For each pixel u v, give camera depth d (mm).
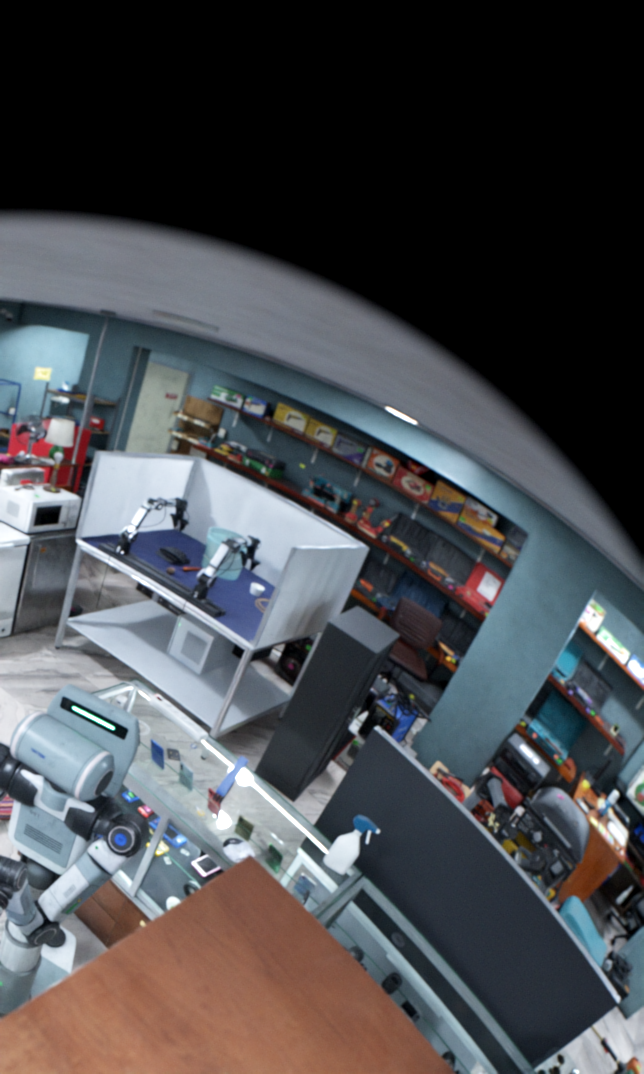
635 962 3333
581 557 2397
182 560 3740
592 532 1412
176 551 3747
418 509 4216
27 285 1234
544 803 3359
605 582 2343
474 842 1890
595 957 3209
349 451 4107
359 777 2189
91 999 680
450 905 2081
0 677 4160
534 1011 1901
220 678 4201
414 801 2035
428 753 4288
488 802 3901
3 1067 626
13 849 3355
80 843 1752
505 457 991
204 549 4040
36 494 3707
